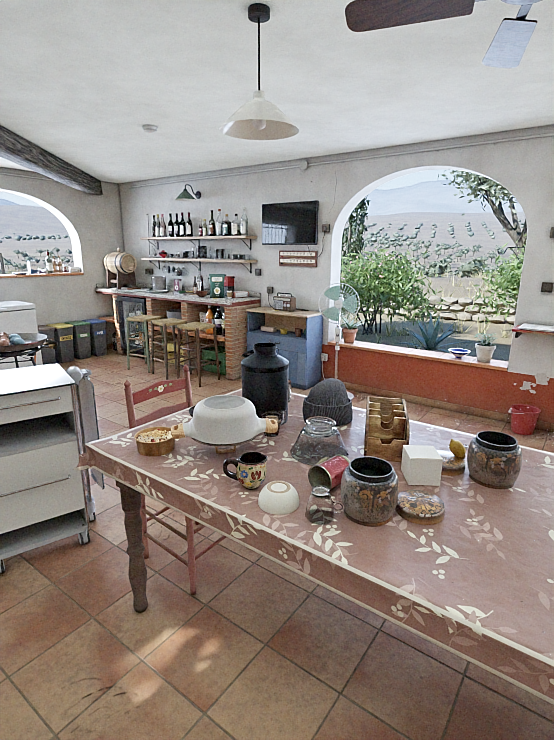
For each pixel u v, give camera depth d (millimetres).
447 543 1114
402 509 1215
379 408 1729
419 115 3098
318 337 4798
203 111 3046
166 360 5074
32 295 5682
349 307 4239
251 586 1979
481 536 1143
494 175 3582
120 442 1673
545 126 3319
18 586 1969
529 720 1421
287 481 1408
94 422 2180
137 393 1991
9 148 3541
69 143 3998
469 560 1053
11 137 3586
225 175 5195
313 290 4821
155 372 5419
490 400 3959
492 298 7705
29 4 1729
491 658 860
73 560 2136
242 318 5073
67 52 2148
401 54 2142
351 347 4667
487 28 1887
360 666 1602
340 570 1029
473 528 1176
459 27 1880
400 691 1512
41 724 1398
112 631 1741
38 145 4084
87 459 1641
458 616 882
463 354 4065
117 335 6287
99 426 3754
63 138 3819
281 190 4802
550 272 3491
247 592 1944
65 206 5840
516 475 1362
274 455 1586
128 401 1953
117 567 2091
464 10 1290
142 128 3484
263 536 1169
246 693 1501
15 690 1505
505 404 3891
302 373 4713
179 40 2016
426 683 1541
